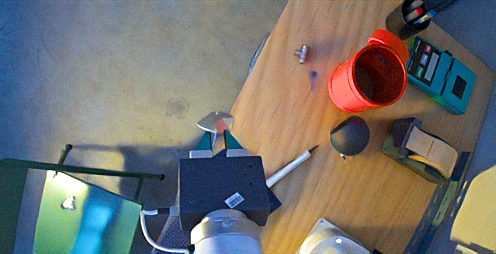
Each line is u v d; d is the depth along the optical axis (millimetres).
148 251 1554
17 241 1553
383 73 718
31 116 1575
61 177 1128
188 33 1588
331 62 779
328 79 778
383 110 775
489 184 657
